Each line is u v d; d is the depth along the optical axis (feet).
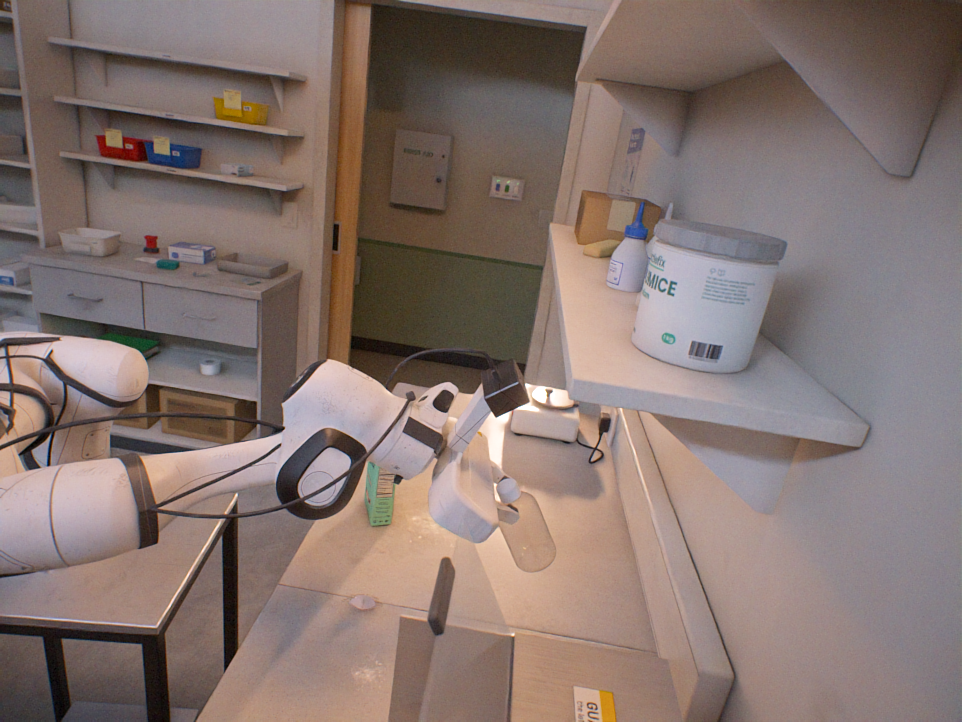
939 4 1.552
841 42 1.601
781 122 2.695
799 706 1.828
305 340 9.779
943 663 1.317
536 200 13.173
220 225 9.260
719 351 1.894
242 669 2.640
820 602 1.808
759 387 1.866
